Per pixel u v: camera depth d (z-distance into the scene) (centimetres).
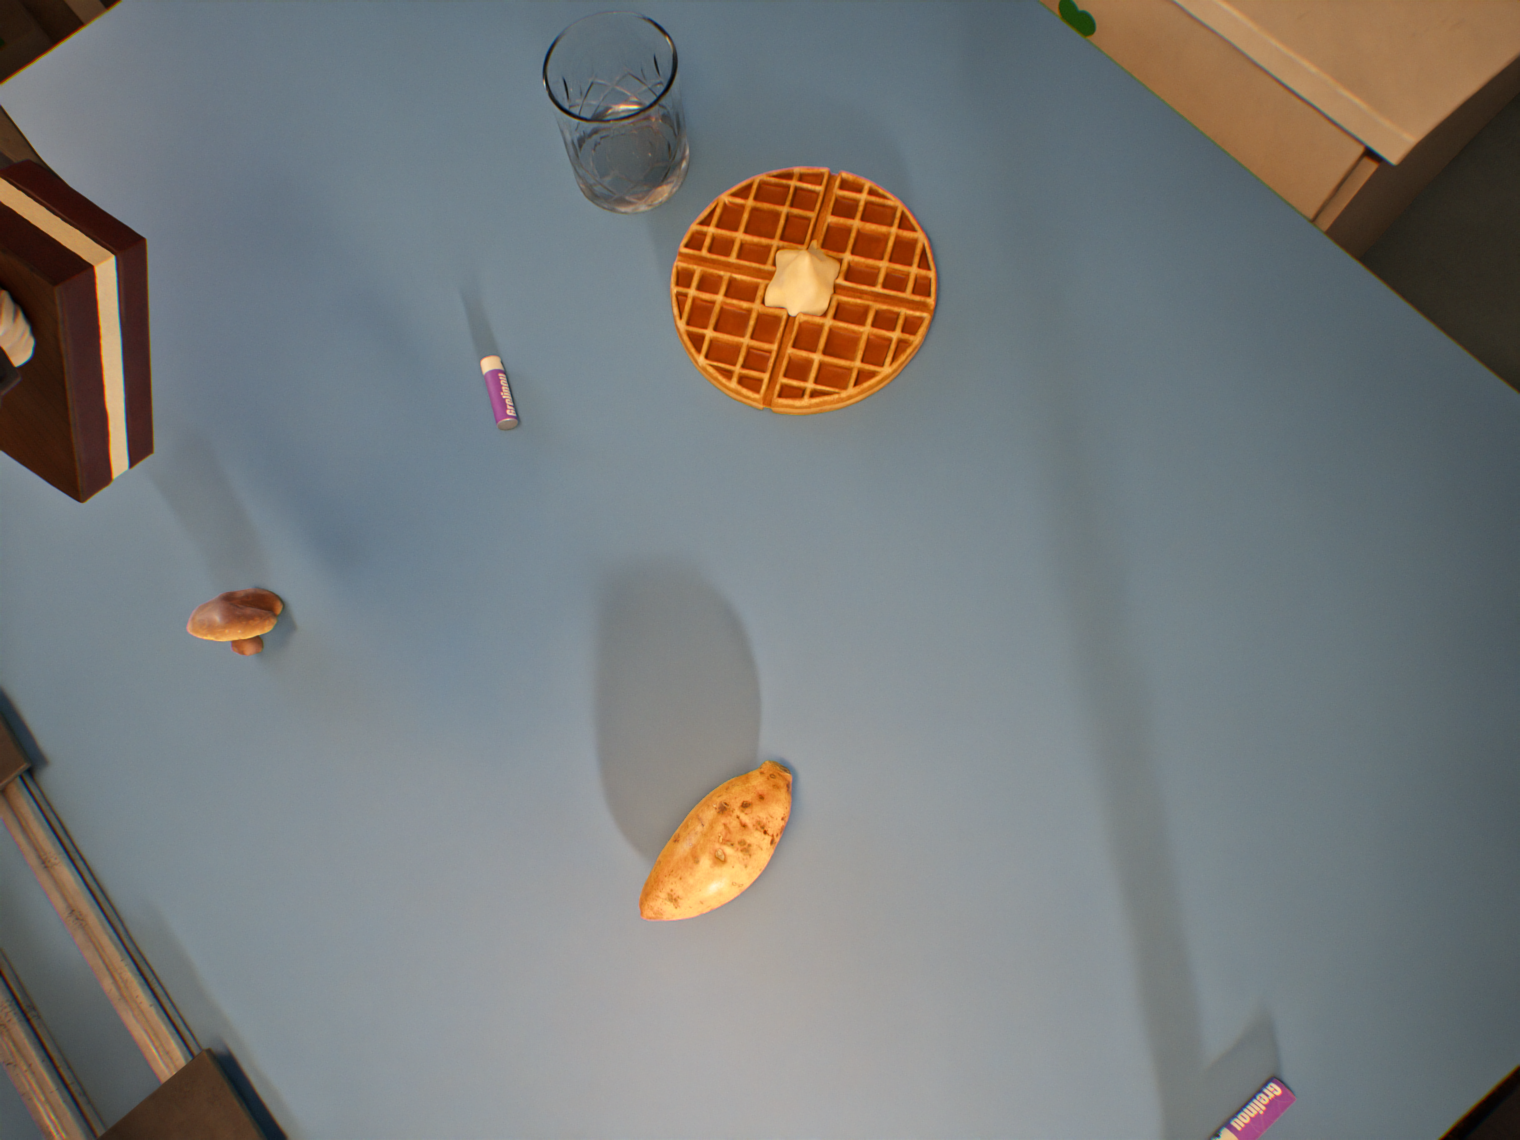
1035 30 71.8
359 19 77.4
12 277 33.7
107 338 37.2
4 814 62.3
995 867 58.5
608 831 60.9
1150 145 68.8
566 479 66.6
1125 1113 54.8
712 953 58.7
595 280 70.0
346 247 72.4
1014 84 70.9
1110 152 68.9
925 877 58.7
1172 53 78.1
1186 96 79.9
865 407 66.0
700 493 65.6
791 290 65.3
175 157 75.8
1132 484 63.2
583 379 68.3
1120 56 82.4
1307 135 73.7
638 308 69.2
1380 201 93.0
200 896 62.1
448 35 76.2
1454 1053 54.1
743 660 62.7
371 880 61.4
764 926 58.8
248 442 69.3
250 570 67.0
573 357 68.7
